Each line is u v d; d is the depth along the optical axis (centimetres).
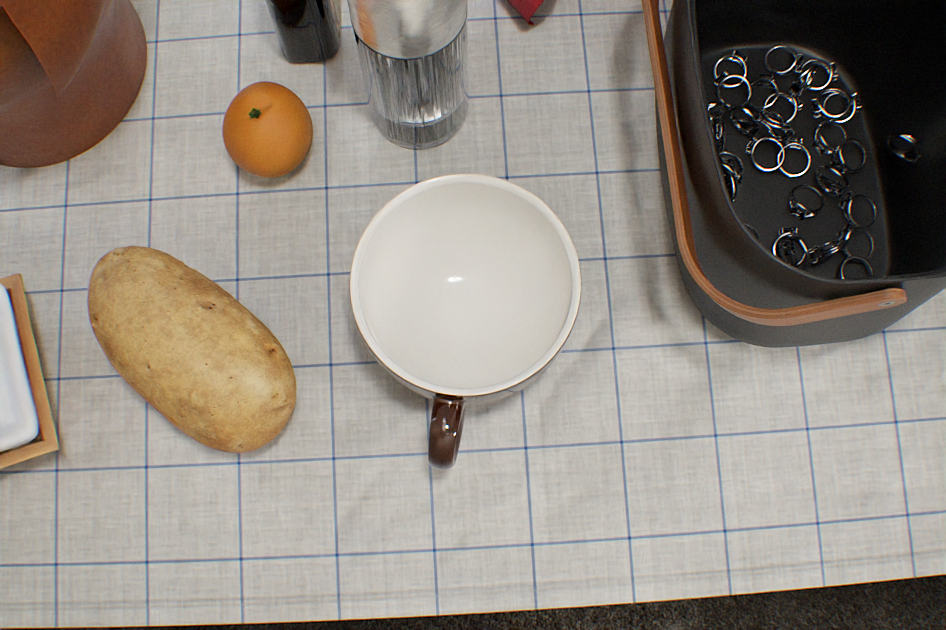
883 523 58.8
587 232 63.1
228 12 66.9
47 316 62.1
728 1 62.2
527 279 60.8
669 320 61.8
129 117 65.2
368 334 54.8
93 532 59.0
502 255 61.2
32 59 49.1
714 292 50.9
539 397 60.7
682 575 58.2
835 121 63.9
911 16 57.7
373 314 58.7
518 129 64.7
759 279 50.2
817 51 65.5
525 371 54.3
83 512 59.3
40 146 61.5
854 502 59.1
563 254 56.9
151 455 60.1
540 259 59.8
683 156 54.6
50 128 60.0
